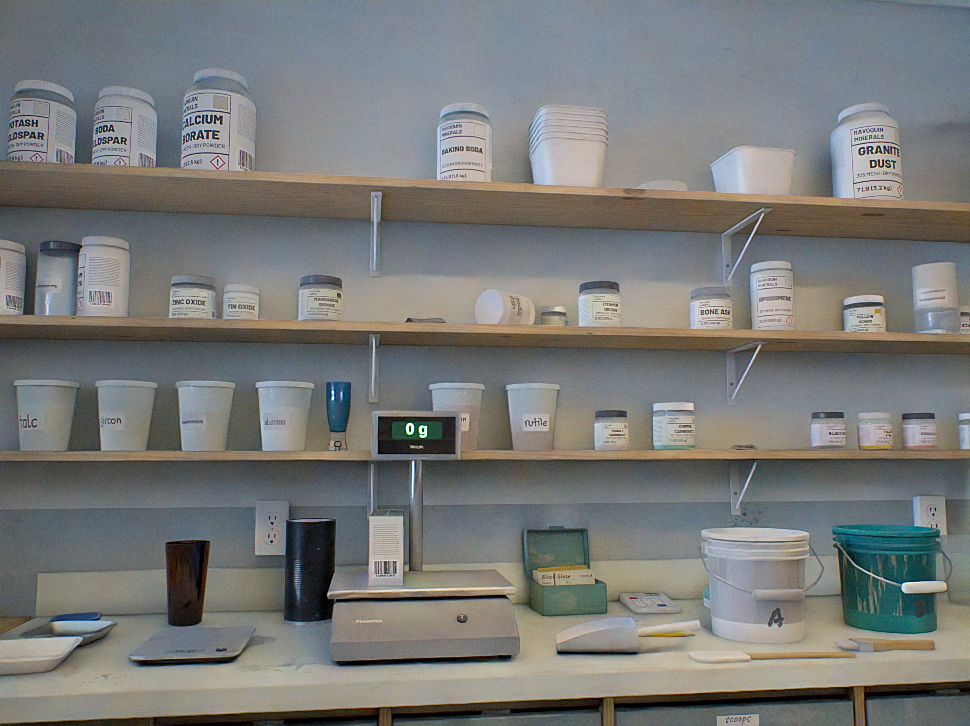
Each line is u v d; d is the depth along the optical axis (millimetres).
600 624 1426
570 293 1951
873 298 1935
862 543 1552
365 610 1346
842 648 1400
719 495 1950
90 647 1422
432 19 1976
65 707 1140
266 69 1906
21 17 1840
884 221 1918
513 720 1248
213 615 1711
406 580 1483
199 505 1783
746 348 1912
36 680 1211
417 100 1949
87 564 1739
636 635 1340
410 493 1646
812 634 1512
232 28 1905
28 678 1222
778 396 1997
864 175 1886
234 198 1736
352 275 1883
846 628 1564
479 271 1926
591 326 1733
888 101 2126
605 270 1970
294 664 1301
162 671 1260
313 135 1905
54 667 1262
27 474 1741
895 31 2151
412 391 1874
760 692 1328
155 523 1767
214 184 1648
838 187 1937
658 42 2053
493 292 1783
